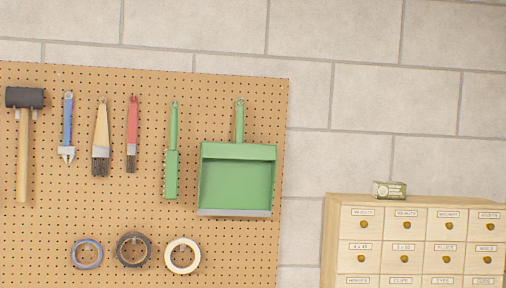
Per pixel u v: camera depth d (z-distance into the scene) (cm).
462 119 234.3
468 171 236.6
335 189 228.0
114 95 209.0
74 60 208.2
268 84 217.8
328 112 225.0
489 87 235.0
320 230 228.4
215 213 213.0
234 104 216.3
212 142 207.6
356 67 225.3
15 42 204.5
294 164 224.5
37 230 208.6
